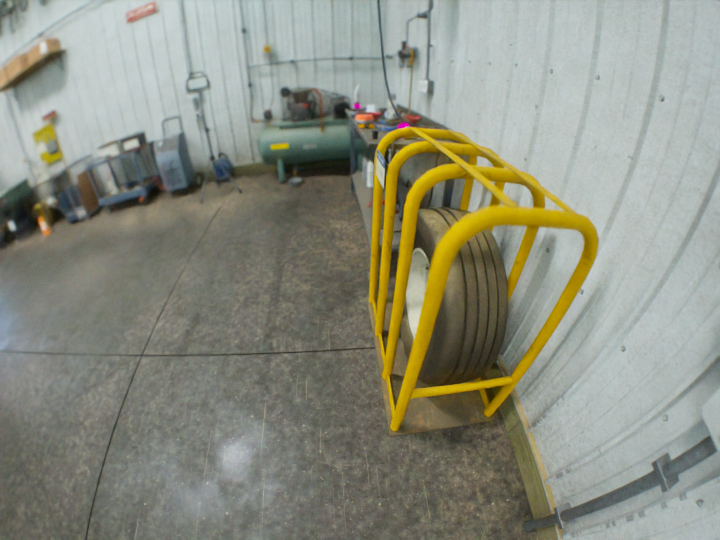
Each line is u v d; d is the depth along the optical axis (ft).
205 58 8.427
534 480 2.857
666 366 1.314
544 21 1.782
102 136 9.760
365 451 3.698
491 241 2.939
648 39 0.798
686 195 1.018
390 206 3.437
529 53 2.252
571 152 2.122
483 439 3.655
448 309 2.840
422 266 4.287
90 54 6.961
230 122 10.459
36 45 5.052
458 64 4.009
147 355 4.983
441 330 2.975
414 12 5.155
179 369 4.739
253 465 3.569
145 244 8.153
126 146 9.630
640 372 1.584
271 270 6.699
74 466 3.215
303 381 4.558
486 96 3.481
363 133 4.931
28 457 3.109
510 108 3.002
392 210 3.477
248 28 7.823
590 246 1.815
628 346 1.741
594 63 1.438
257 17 7.546
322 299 5.918
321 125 9.508
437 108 5.411
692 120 0.768
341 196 9.617
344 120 9.502
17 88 6.526
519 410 3.418
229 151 11.387
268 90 9.728
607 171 1.766
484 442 3.620
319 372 4.673
